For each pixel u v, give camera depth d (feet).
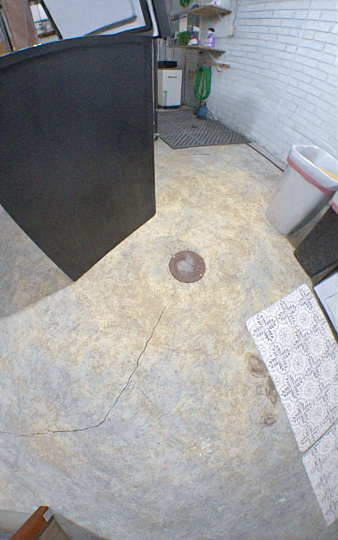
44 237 1.561
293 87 2.363
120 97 1.100
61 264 1.994
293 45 1.380
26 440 1.355
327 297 2.094
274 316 2.208
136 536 0.709
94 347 2.058
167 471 1.351
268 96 3.217
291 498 0.864
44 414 1.597
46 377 1.833
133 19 0.564
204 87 5.092
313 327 2.109
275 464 1.264
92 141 1.274
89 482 1.187
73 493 1.043
